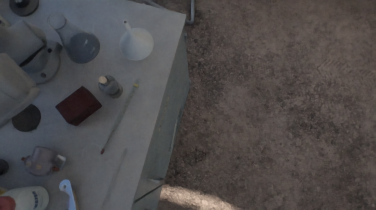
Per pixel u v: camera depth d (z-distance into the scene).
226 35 1.582
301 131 1.493
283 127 1.498
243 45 1.572
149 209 1.098
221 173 1.465
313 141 1.484
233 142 1.489
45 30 0.767
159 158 1.009
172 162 1.477
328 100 1.517
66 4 0.778
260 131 1.496
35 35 0.634
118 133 0.721
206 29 1.589
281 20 1.592
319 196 1.440
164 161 1.187
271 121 1.503
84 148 0.716
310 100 1.518
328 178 1.454
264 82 1.537
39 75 0.728
